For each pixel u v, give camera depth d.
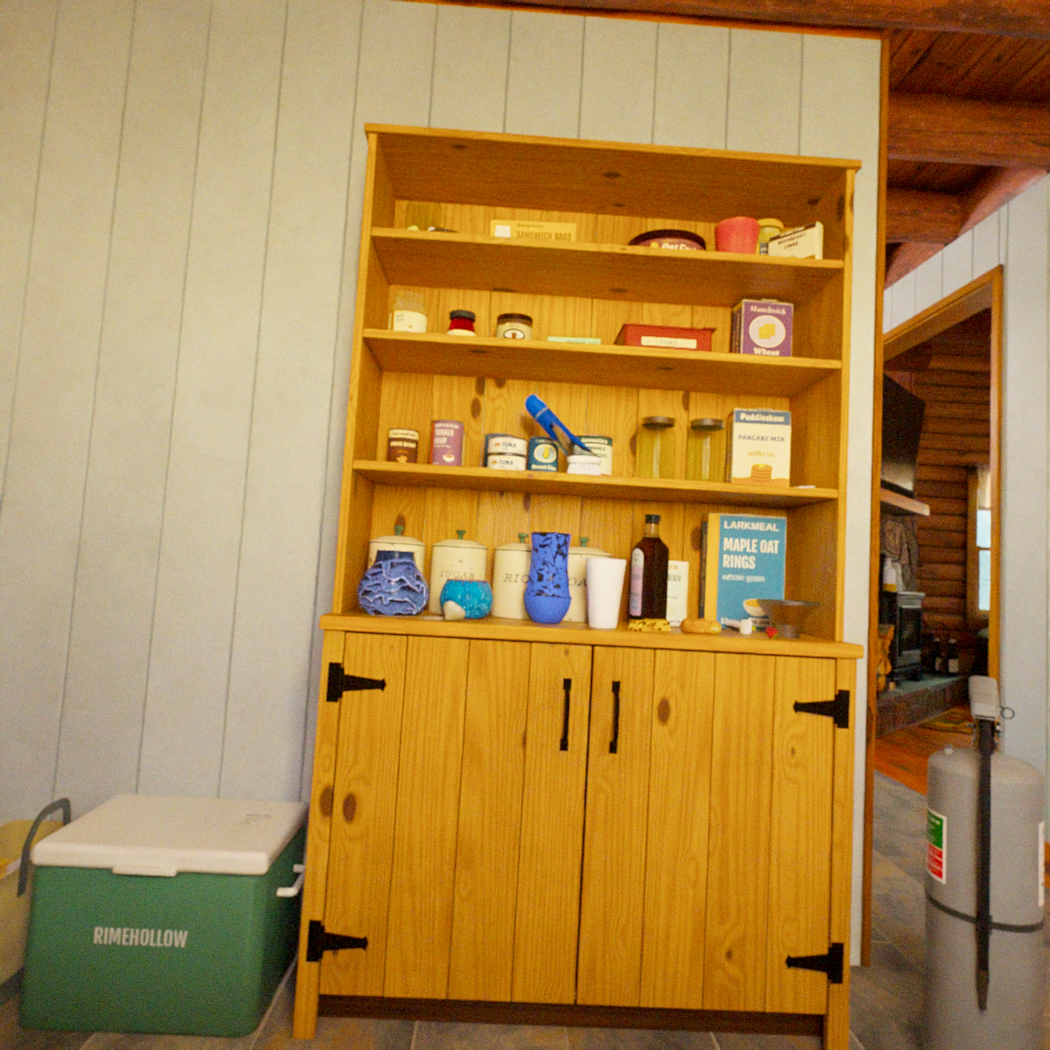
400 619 1.471
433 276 1.813
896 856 2.564
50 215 1.879
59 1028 1.394
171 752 1.790
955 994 1.369
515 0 1.932
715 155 1.625
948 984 1.381
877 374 1.918
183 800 1.711
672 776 1.473
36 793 1.772
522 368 1.762
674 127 1.955
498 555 1.719
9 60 1.905
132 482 1.835
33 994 1.397
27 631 1.800
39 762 1.778
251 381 1.865
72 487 1.829
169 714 1.797
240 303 1.879
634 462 1.871
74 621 1.805
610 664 1.486
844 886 1.469
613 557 1.851
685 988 1.444
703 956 1.450
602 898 1.451
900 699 4.872
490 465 1.635
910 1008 1.635
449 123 1.934
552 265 1.706
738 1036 1.499
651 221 1.921
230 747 1.796
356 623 1.462
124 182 1.892
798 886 1.466
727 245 1.674
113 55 1.916
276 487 1.847
